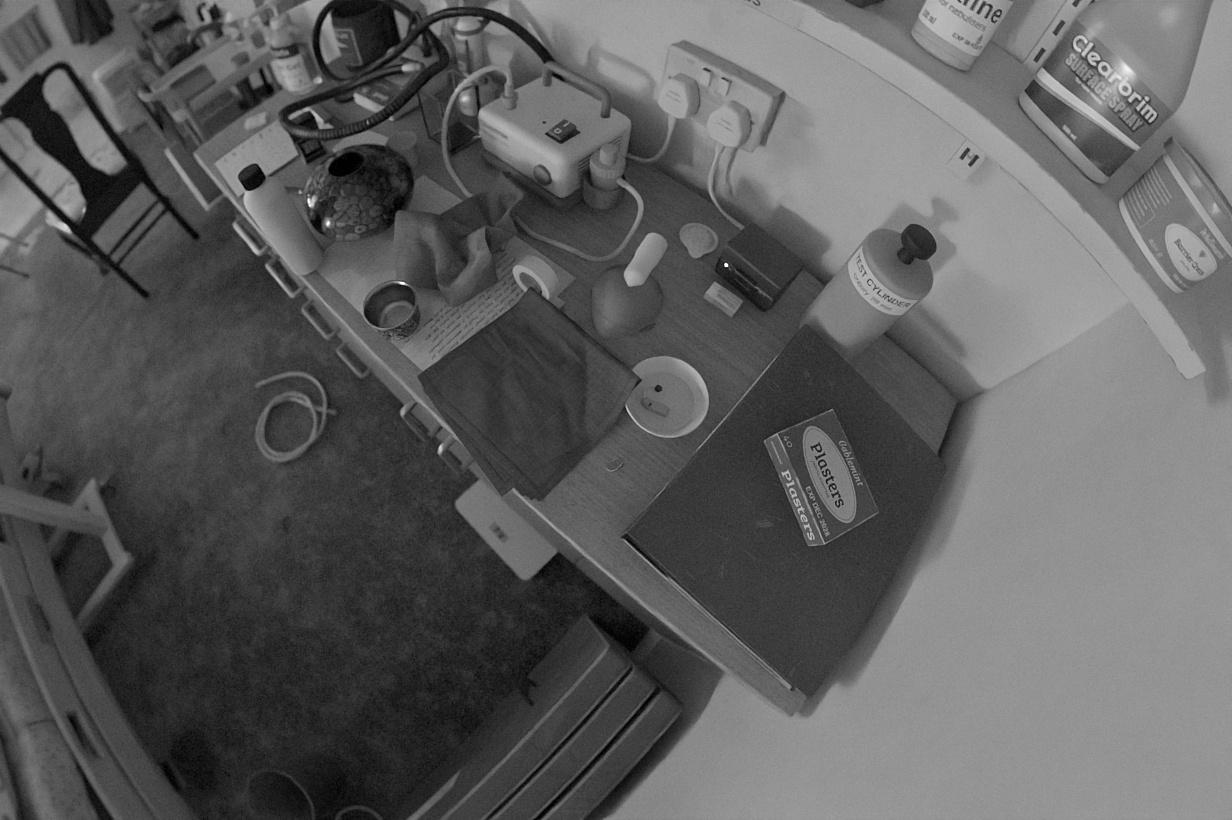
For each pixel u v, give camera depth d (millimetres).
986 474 411
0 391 914
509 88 520
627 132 567
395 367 510
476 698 1099
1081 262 314
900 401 534
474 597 1202
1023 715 185
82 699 602
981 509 384
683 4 435
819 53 383
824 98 420
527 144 536
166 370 1378
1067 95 154
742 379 530
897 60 187
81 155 959
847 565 414
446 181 620
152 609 1072
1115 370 277
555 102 559
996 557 319
